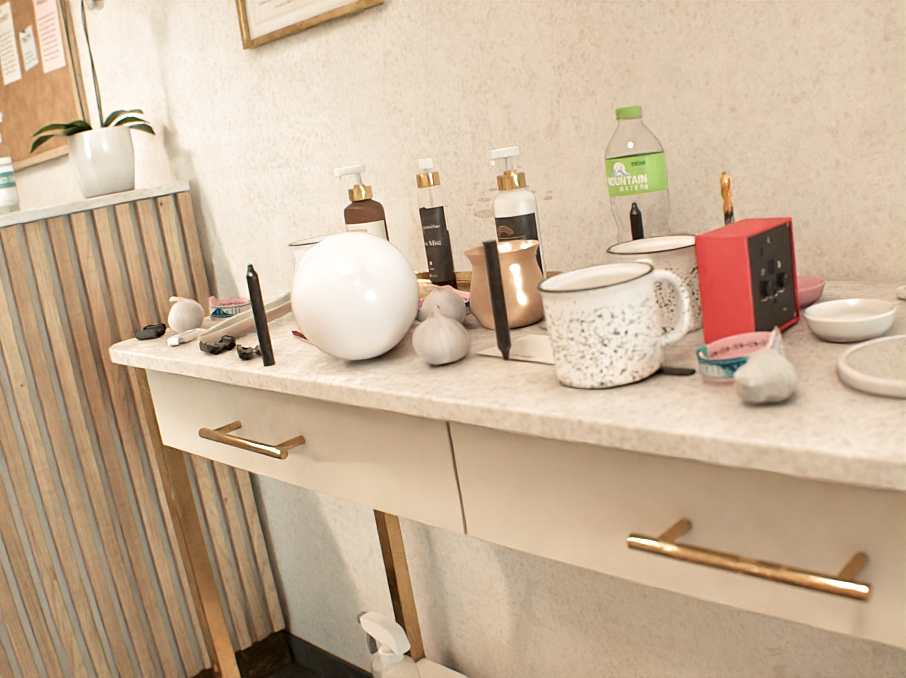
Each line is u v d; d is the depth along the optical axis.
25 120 2.358
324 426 0.911
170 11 1.714
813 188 0.924
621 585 1.264
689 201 1.034
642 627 1.256
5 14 2.297
